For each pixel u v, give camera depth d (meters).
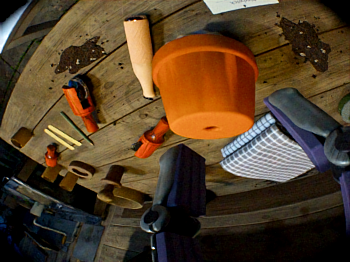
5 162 3.142
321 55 0.188
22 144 0.413
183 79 0.148
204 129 0.167
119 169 0.497
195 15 0.184
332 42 0.166
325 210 0.351
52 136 0.438
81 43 0.229
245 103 0.142
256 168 0.315
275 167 0.306
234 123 0.153
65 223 1.246
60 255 0.930
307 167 0.314
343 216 0.297
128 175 0.551
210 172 0.472
